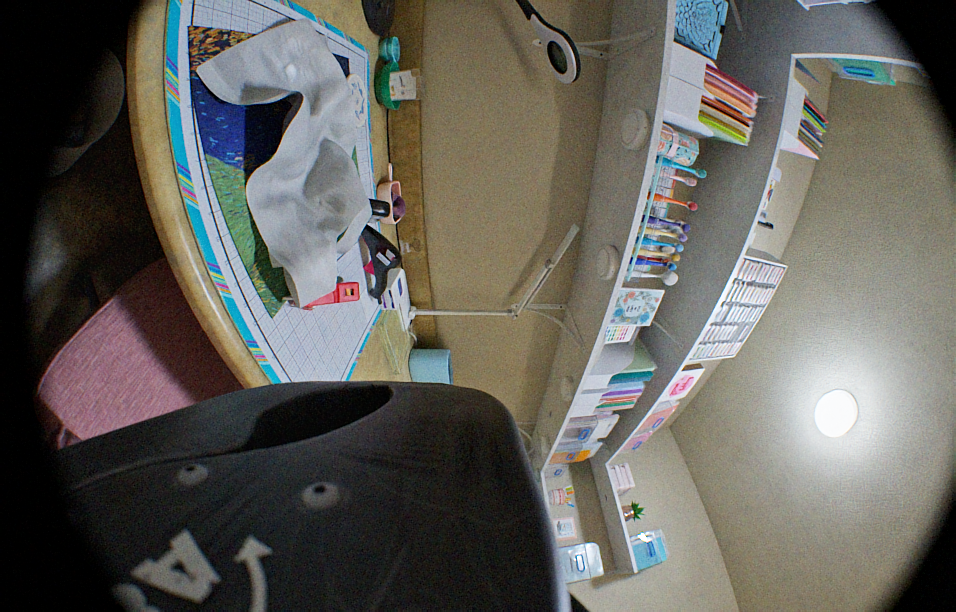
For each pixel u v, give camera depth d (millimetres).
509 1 378
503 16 406
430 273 851
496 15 403
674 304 867
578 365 834
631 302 646
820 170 558
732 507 982
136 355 157
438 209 725
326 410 52
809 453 623
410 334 916
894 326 311
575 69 369
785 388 835
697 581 823
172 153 80
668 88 338
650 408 985
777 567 529
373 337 582
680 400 1520
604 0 365
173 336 237
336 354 399
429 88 516
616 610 787
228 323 177
